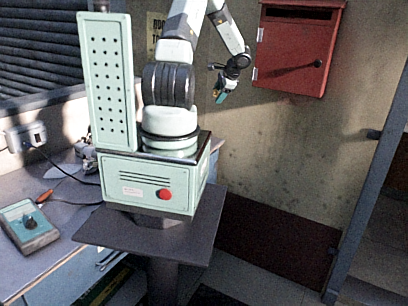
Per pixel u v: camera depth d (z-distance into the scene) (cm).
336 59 110.7
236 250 175.4
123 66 58.7
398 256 184.8
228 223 170.3
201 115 151.4
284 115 129.4
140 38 152.1
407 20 95.5
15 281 64.4
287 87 112.2
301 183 137.7
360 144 117.9
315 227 142.7
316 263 150.3
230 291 154.6
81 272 80.0
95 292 116.7
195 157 66.9
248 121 139.3
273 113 131.6
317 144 126.9
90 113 64.7
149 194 71.7
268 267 167.8
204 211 86.9
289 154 135.2
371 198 117.7
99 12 54.9
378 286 162.2
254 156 144.9
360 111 113.4
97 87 61.8
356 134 117.3
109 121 65.0
